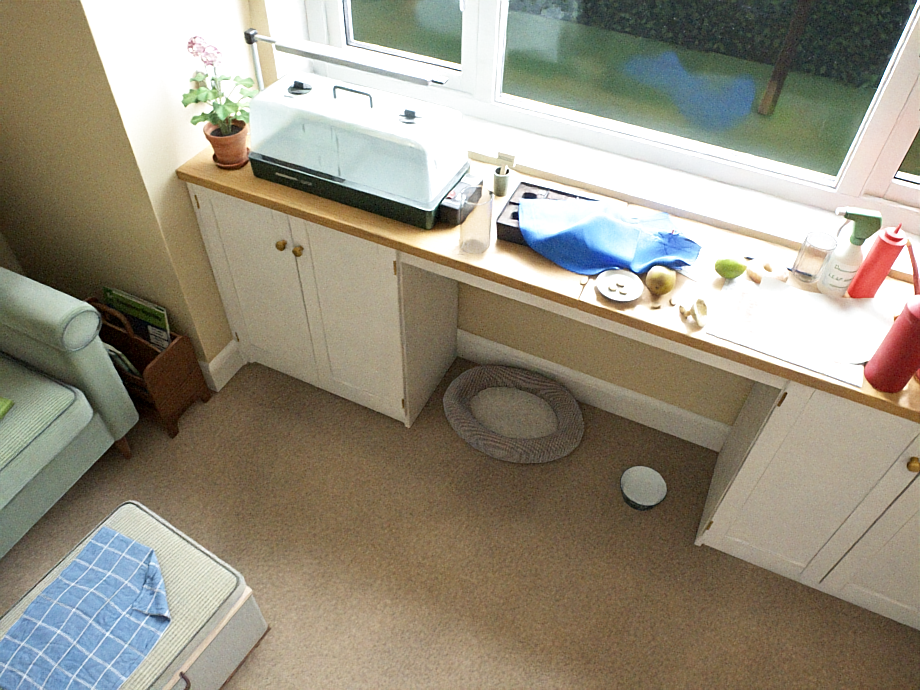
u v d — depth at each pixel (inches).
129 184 68.95
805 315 56.97
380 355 78.12
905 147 60.01
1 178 79.73
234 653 62.29
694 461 83.86
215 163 70.27
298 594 71.84
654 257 60.75
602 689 65.85
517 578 73.44
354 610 70.80
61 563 59.05
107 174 69.51
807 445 58.90
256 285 79.87
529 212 62.64
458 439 85.61
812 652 68.33
